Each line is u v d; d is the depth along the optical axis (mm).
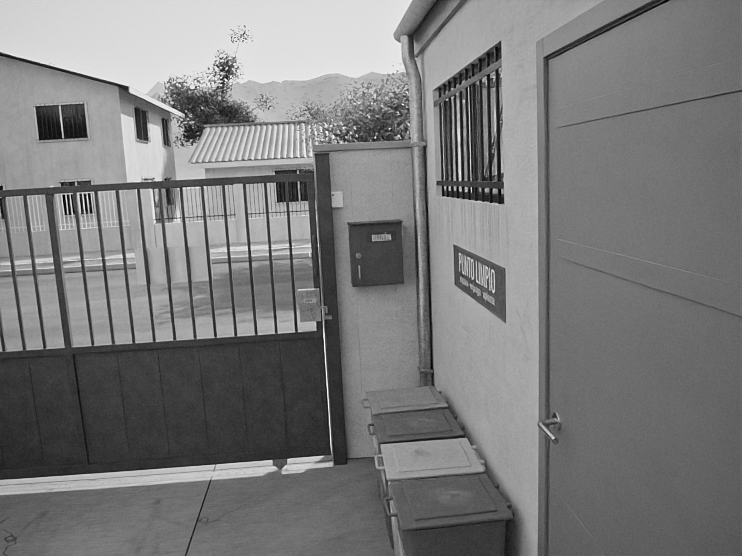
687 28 1026
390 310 3678
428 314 3624
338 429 3685
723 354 990
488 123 2277
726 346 982
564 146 1578
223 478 3616
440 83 3000
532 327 1909
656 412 1209
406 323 3700
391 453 2573
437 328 3492
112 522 3173
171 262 3477
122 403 3550
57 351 3453
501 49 2129
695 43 1008
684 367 1104
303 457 3848
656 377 1202
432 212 3423
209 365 3568
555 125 1619
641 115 1196
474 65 2488
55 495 3478
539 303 1802
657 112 1138
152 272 3475
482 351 2532
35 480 3670
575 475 1635
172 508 3295
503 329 2219
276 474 3638
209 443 3641
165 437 3606
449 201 2974
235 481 3573
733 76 917
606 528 1461
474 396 2715
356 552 2833
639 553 1303
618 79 1275
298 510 3225
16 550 2938
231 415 3627
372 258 3481
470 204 2577
